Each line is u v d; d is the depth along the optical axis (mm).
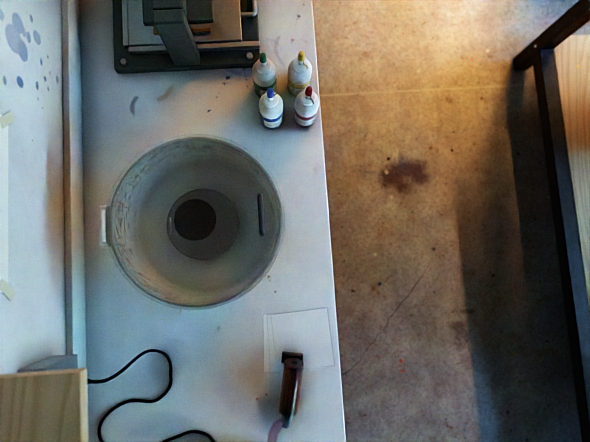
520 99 2013
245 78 1045
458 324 1894
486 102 2006
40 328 819
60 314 896
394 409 1847
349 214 1929
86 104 1025
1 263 714
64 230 934
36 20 876
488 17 2051
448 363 1875
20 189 783
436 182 1958
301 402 970
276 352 977
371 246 1917
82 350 948
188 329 978
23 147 801
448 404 1856
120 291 982
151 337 974
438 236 1932
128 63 1014
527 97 2016
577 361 1719
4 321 715
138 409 957
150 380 964
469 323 1896
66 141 954
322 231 1012
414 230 1931
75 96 993
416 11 2042
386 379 1859
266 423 963
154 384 963
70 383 539
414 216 1938
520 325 1902
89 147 1014
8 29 778
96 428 949
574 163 1781
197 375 968
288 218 1013
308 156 1030
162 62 1017
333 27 2020
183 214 911
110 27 1047
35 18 872
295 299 993
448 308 1900
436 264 1918
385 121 1980
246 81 1044
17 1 813
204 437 955
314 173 1026
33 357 790
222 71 1045
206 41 1007
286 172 1024
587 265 1737
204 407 962
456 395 1861
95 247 991
